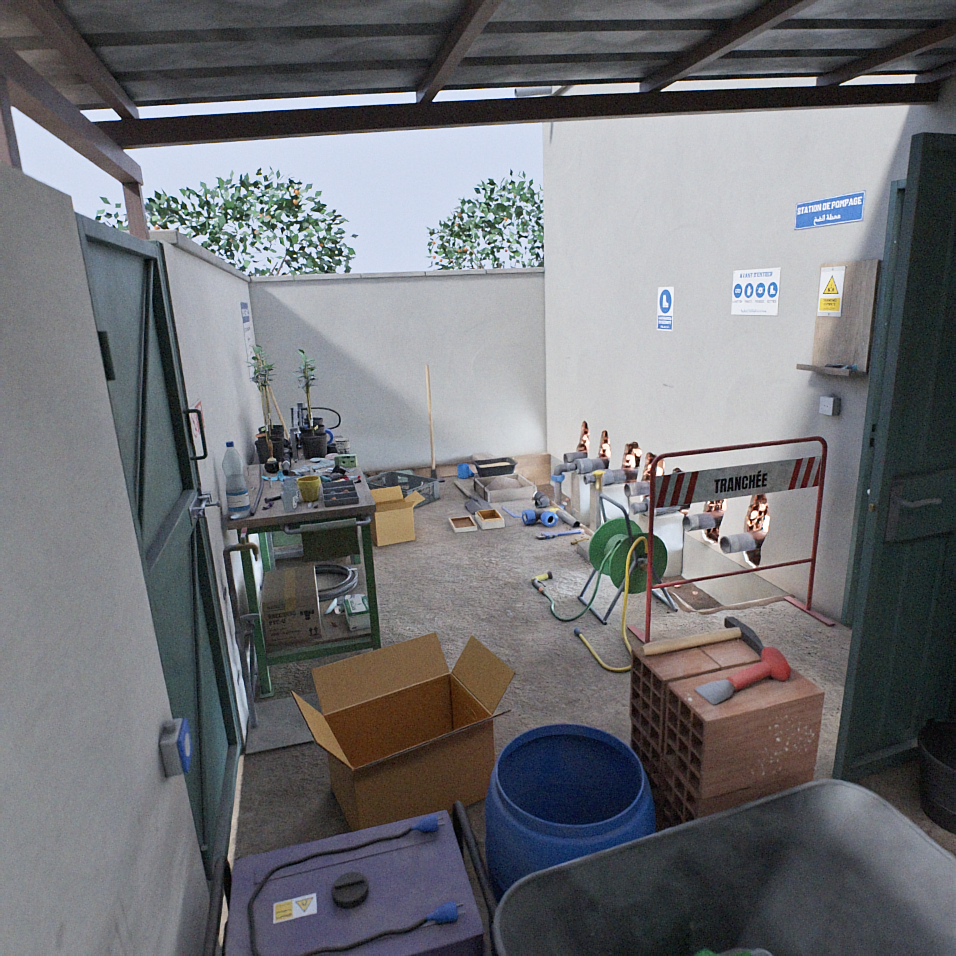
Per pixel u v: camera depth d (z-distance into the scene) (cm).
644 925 129.8
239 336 447.5
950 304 189.5
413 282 635.2
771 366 361.1
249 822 219.6
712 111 228.9
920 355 190.7
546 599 373.3
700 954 124.9
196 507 210.0
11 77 109.7
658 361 475.1
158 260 200.7
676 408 459.1
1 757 72.8
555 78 210.9
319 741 192.6
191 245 249.6
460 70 192.2
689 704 139.0
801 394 341.5
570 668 303.5
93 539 112.0
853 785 140.7
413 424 670.6
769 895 136.2
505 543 460.2
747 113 355.7
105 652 111.3
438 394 669.9
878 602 211.2
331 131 197.2
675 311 446.5
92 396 120.1
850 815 138.0
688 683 146.5
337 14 143.8
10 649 78.1
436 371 663.4
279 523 271.5
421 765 209.7
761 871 136.9
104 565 116.1
